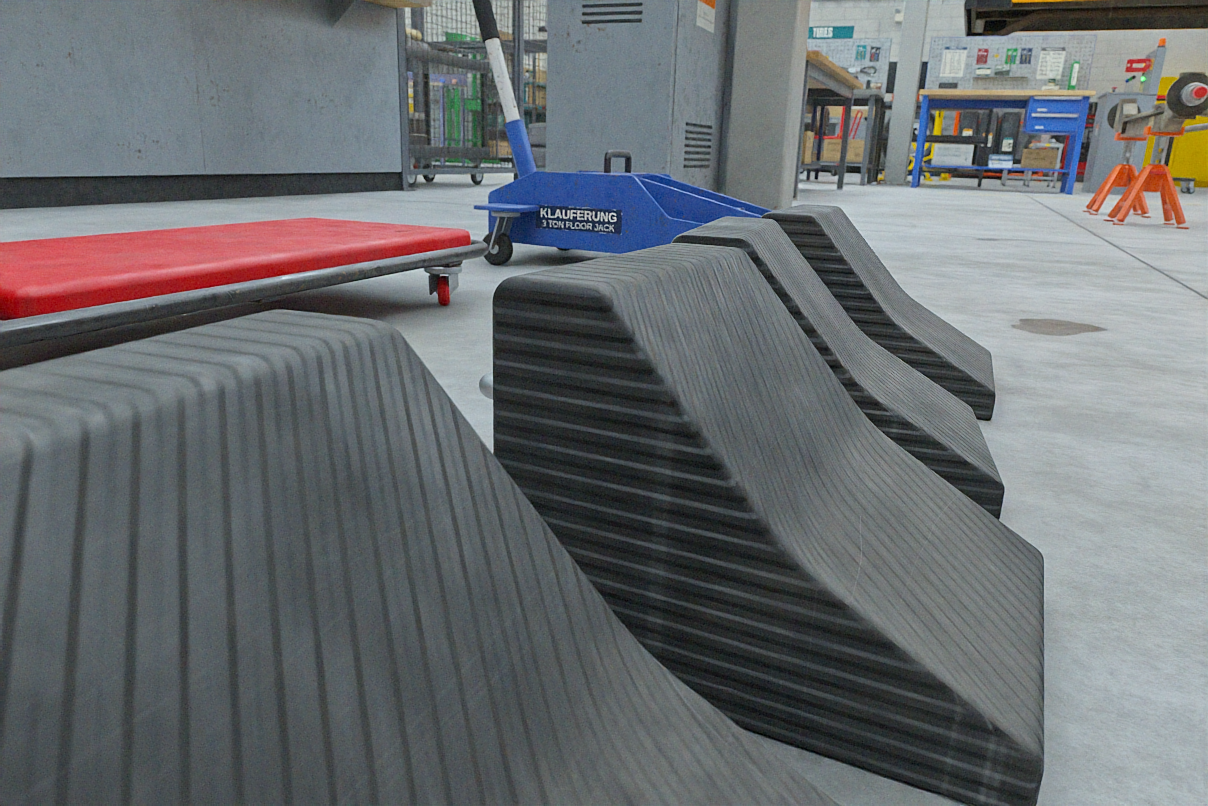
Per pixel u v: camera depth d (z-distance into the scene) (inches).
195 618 6.42
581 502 14.95
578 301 13.99
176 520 6.77
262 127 141.04
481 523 9.64
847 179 416.93
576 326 14.12
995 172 550.74
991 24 449.58
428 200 150.59
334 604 7.46
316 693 6.82
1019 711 13.10
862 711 13.44
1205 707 15.67
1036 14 394.10
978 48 324.99
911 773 13.31
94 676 5.65
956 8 563.43
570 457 14.82
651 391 13.78
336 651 7.20
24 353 37.67
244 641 6.61
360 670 7.27
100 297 31.02
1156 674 16.64
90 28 111.77
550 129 106.63
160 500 6.76
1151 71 317.01
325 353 9.30
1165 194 152.01
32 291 28.82
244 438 7.76
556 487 15.12
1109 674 16.59
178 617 6.32
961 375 32.56
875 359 27.77
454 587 8.72
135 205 118.30
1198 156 516.41
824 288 29.69
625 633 10.52
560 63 103.95
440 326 46.29
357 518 8.25
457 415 10.50
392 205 135.39
